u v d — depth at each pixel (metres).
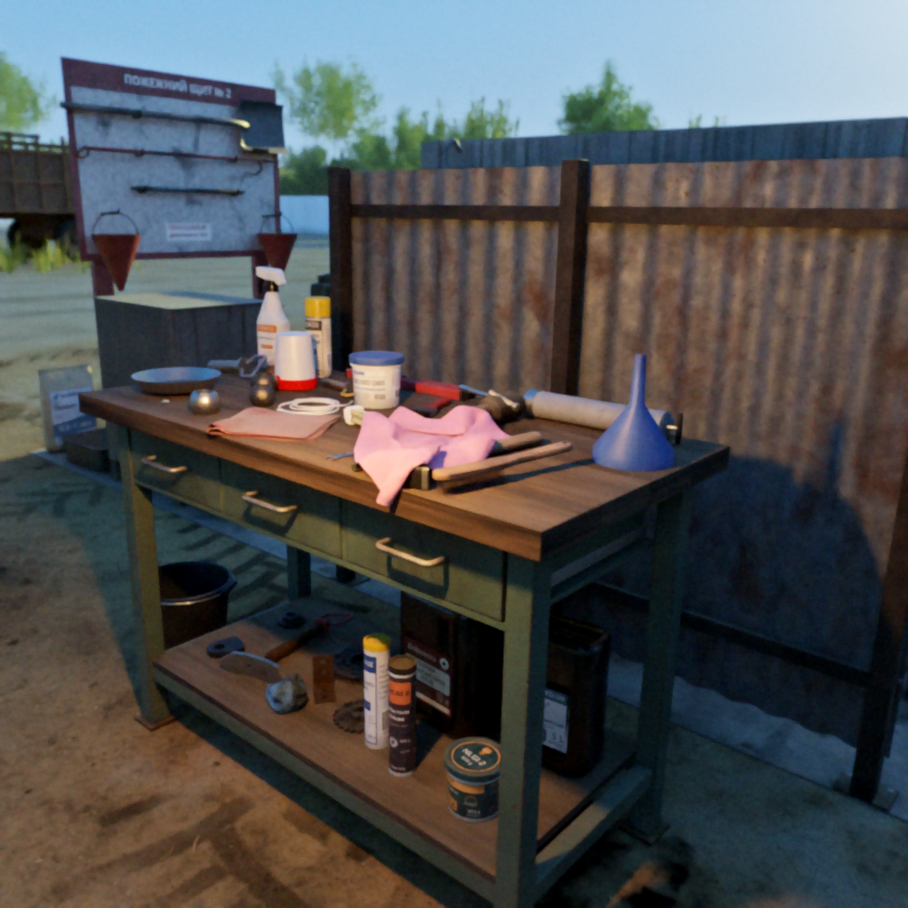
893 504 1.822
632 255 2.115
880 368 1.796
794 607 2.019
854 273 1.799
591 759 1.694
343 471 1.389
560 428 1.698
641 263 2.113
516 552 1.175
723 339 2.003
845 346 1.840
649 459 1.414
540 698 1.325
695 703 2.299
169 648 2.351
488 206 2.336
